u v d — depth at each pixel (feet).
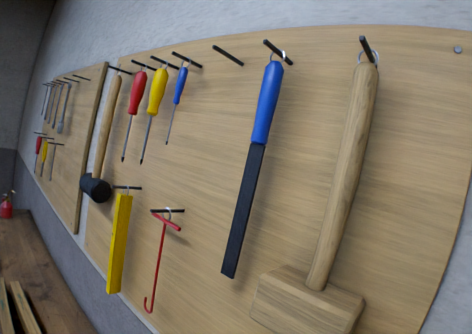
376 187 0.921
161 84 1.601
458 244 0.758
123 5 2.705
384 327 0.828
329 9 1.151
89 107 2.702
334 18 1.134
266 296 0.915
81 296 2.666
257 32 1.333
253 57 1.334
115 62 2.554
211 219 1.407
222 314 1.304
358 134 0.832
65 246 3.064
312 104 1.112
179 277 1.527
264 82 1.085
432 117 0.806
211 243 1.393
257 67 1.312
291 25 1.281
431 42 0.806
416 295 0.778
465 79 0.727
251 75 1.331
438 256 0.752
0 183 6.976
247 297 1.221
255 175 1.109
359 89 0.832
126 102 2.131
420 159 0.827
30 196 4.899
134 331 1.917
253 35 1.348
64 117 3.345
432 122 0.806
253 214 1.248
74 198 2.747
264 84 1.084
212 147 1.450
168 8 2.040
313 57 1.123
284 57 1.076
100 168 2.093
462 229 0.755
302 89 1.147
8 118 6.838
